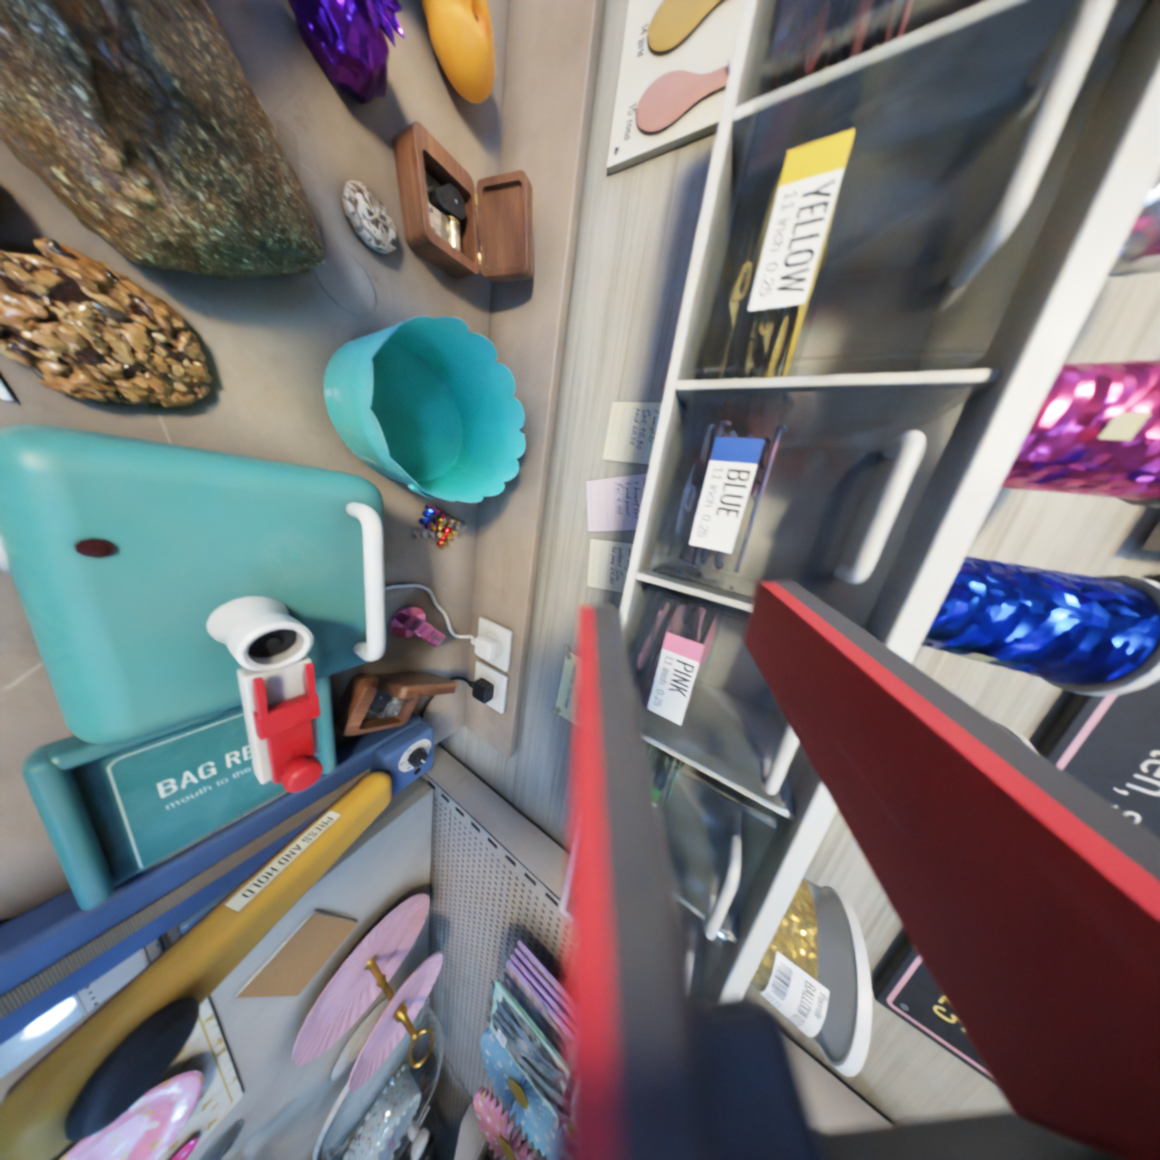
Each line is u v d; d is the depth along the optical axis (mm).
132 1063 187
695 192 304
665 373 343
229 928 243
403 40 282
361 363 249
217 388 243
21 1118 166
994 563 175
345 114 263
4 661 198
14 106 140
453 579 497
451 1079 826
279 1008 454
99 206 166
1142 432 137
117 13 142
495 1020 465
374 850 531
